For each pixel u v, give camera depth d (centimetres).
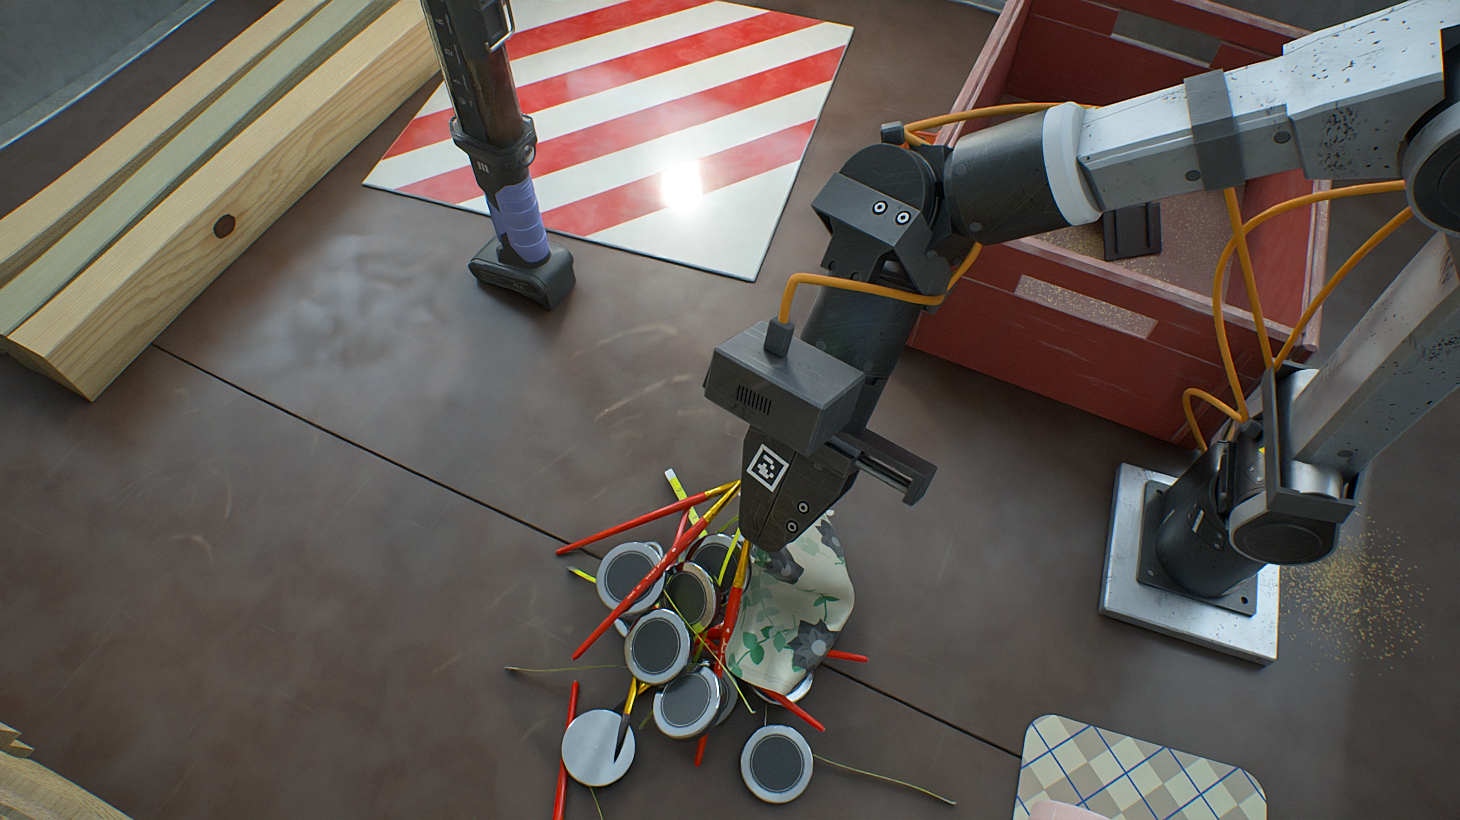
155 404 72.6
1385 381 41.4
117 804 55.3
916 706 59.7
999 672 61.1
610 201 85.9
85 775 56.2
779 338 42.1
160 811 55.1
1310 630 62.7
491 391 73.7
